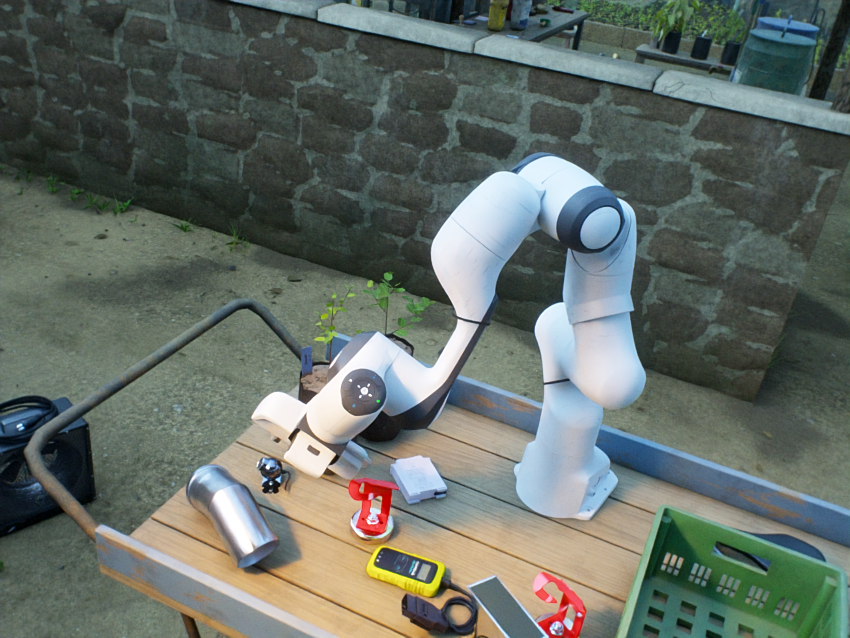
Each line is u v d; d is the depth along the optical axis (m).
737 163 3.017
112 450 2.735
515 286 3.624
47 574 2.269
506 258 1.229
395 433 1.723
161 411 2.936
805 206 2.997
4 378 3.002
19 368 3.063
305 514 1.519
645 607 1.403
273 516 1.505
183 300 3.618
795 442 3.210
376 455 1.685
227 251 4.071
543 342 1.508
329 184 3.809
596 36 9.752
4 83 4.396
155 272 3.810
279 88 3.703
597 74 3.077
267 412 1.330
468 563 1.461
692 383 3.472
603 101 3.134
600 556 1.511
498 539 1.519
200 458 2.749
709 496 1.686
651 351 3.492
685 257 3.250
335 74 3.555
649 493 1.678
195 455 2.759
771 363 3.581
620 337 1.379
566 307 1.401
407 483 1.589
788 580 1.353
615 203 1.193
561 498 1.571
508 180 1.199
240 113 3.856
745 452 3.119
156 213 4.334
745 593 1.399
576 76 3.131
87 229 4.112
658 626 1.371
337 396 1.180
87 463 2.459
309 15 3.466
